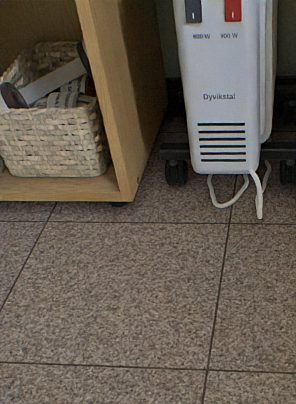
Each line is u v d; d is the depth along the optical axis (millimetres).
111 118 763
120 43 777
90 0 657
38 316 747
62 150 854
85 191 864
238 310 734
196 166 804
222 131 755
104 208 914
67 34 1011
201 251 823
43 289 784
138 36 867
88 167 876
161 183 956
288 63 1035
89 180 885
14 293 782
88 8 657
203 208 898
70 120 810
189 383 655
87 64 812
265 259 803
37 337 721
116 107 770
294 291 753
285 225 855
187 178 950
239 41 664
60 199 878
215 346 693
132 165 859
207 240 840
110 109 753
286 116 1043
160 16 992
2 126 827
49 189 873
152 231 864
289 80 1048
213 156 787
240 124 745
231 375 660
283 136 1044
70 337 717
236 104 725
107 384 661
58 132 827
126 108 817
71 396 652
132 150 856
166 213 894
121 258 822
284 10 967
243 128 750
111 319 736
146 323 727
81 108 795
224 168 800
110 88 741
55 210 918
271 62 771
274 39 855
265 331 706
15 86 927
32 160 872
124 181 841
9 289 788
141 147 908
